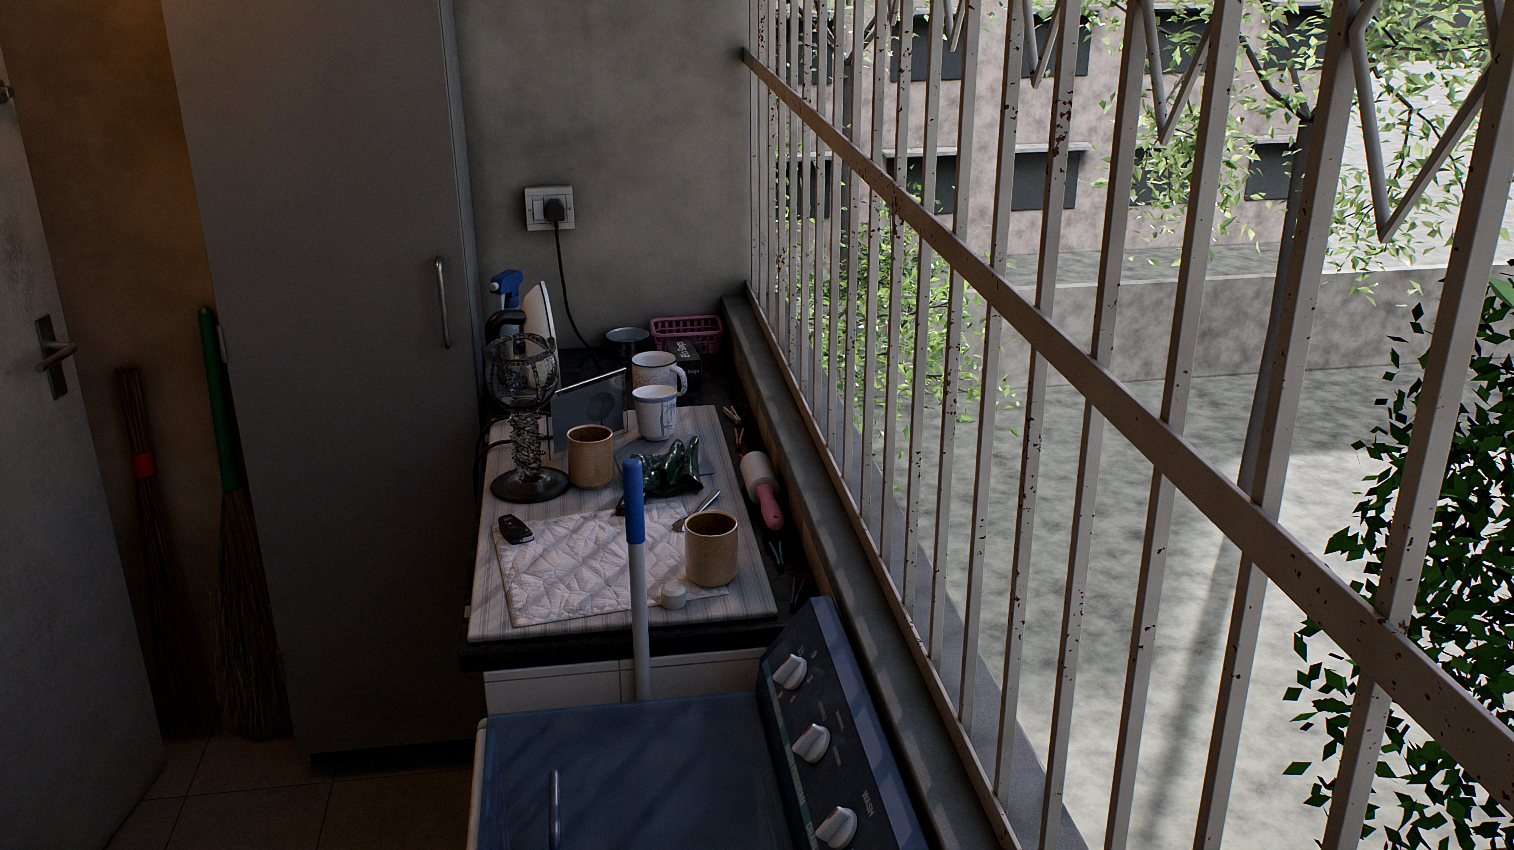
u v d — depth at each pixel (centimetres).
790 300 219.4
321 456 242.6
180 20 209.4
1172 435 78.0
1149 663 86.8
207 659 288.9
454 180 226.0
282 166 220.8
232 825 258.9
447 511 250.9
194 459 269.9
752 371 230.6
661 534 192.3
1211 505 73.6
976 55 115.0
